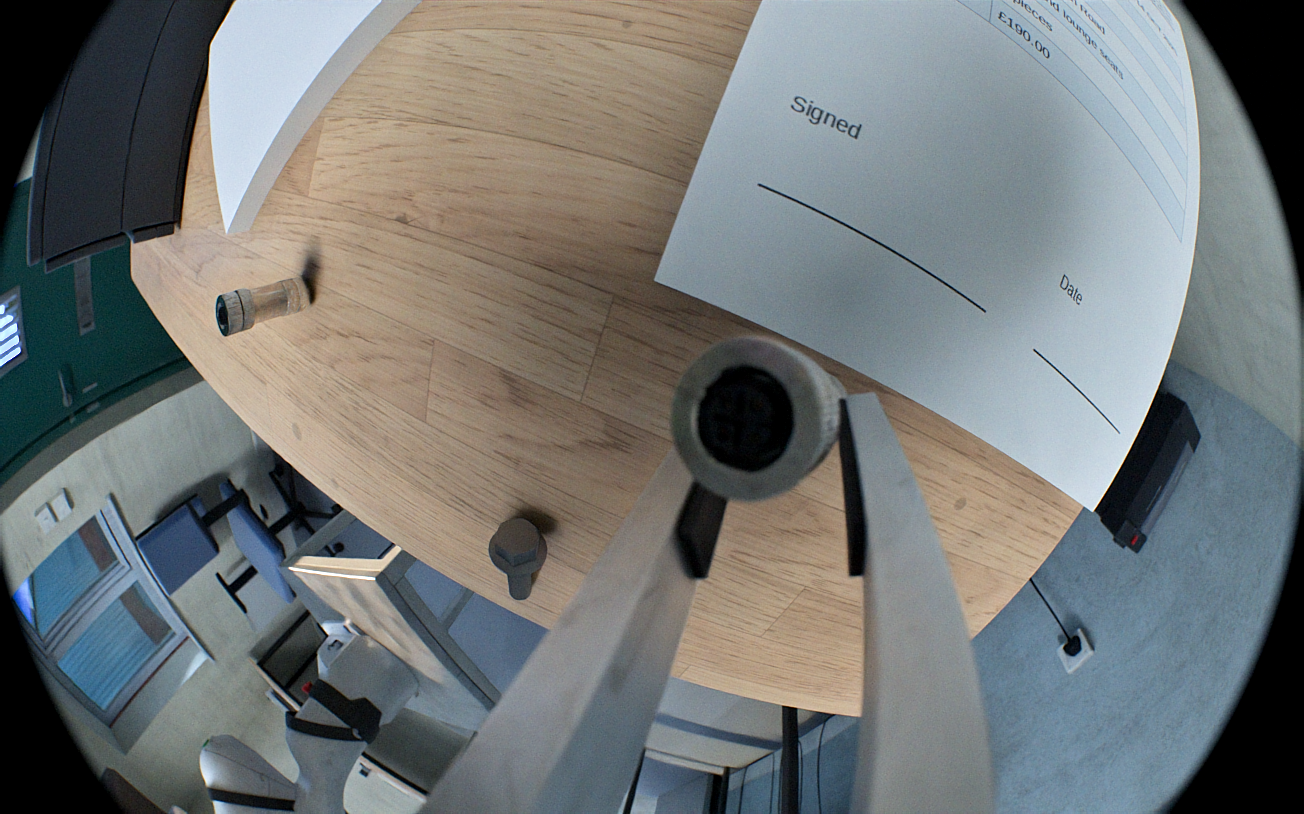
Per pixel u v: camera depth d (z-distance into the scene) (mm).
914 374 100
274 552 1017
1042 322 83
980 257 84
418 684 472
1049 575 704
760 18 74
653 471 154
